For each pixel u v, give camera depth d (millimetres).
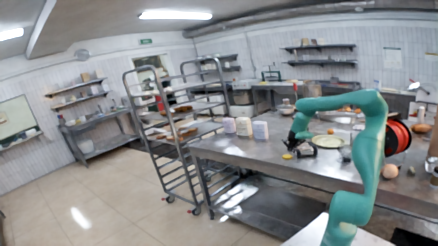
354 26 2432
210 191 2461
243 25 3854
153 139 1986
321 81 3567
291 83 3550
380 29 2157
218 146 1497
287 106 1970
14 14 1400
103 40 3743
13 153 3500
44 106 3592
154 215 2249
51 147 3945
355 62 2722
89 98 4086
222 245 1713
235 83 4383
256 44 3998
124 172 3363
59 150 4068
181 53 4967
